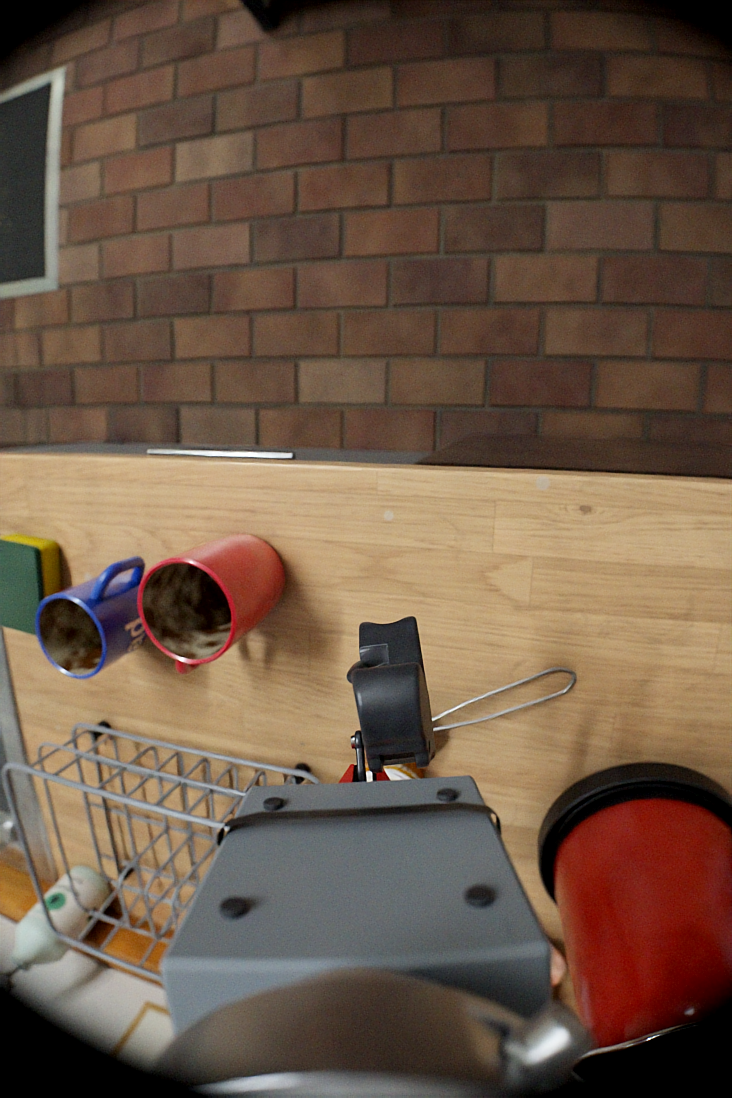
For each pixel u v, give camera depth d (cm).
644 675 39.7
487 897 10.3
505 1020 6.9
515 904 10.2
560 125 109.3
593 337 117.1
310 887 11.2
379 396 131.3
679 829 34.9
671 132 103.9
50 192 141.6
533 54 107.5
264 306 133.8
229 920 10.1
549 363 120.5
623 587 38.8
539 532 39.5
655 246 110.5
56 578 50.7
